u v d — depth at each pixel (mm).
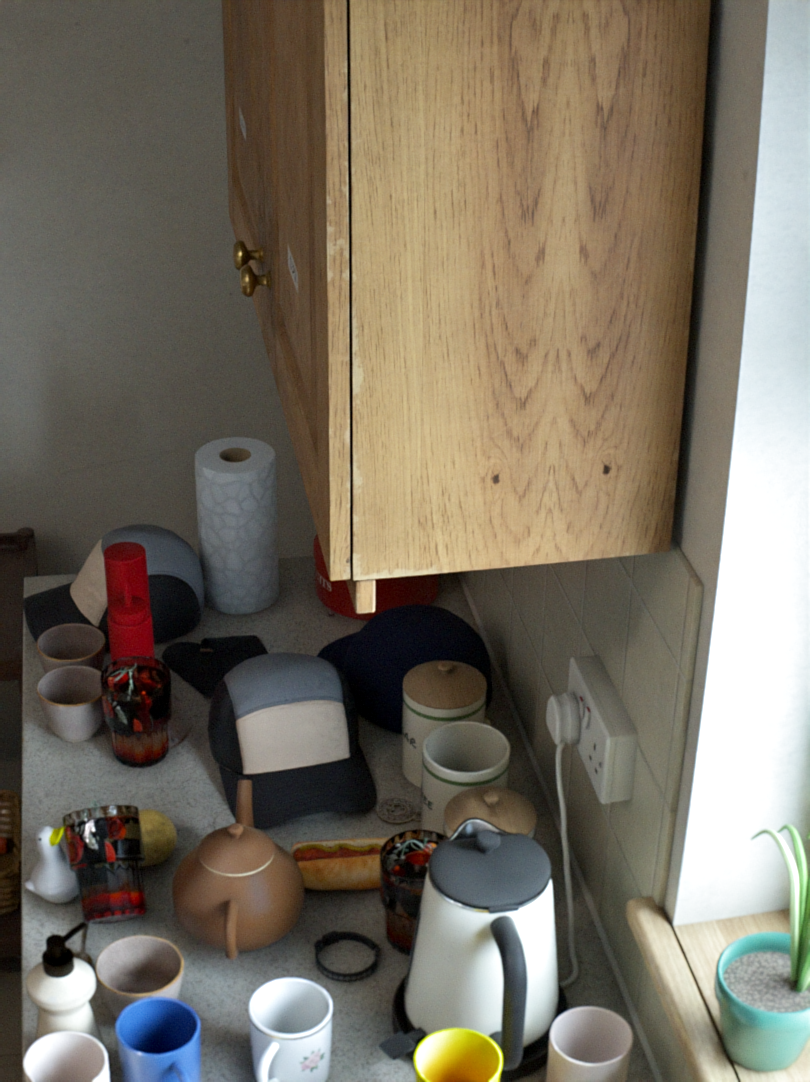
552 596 2013
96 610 2387
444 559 1530
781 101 1295
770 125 1302
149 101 2839
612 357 1469
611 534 1540
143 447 3089
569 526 1531
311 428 1628
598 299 1446
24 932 1880
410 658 2182
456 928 1618
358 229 1397
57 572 3172
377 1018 1750
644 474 1519
